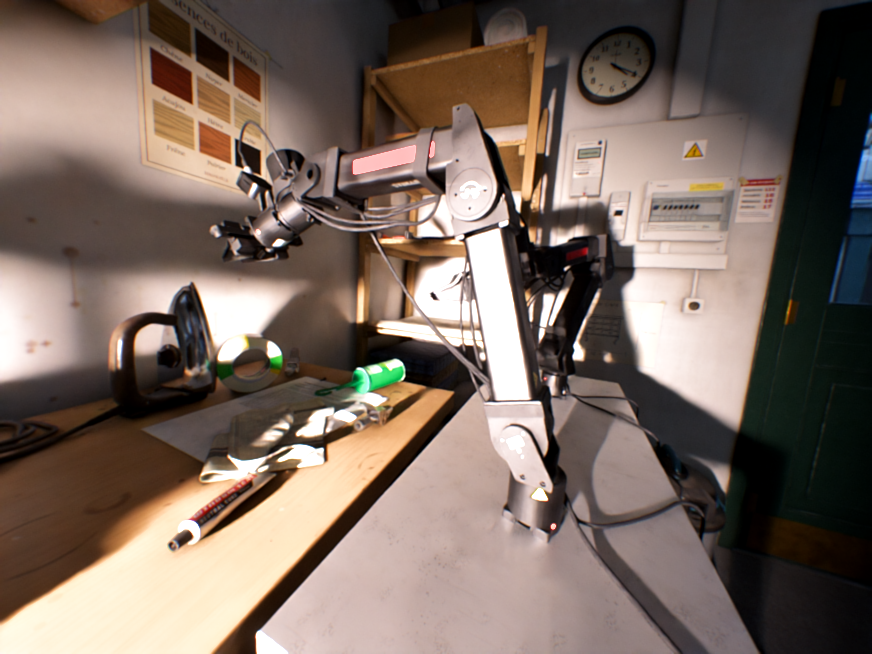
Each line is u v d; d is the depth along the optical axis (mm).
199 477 381
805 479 1248
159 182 646
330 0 1035
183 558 274
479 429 547
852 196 1120
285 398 633
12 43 460
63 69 509
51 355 528
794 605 1111
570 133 1408
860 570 1203
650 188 1267
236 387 639
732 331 1276
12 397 494
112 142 573
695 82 1208
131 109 593
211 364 609
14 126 470
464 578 269
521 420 313
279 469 403
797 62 1133
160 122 637
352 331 1343
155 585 249
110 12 500
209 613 232
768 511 1291
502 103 1328
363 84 1244
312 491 368
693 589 272
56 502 328
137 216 618
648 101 1306
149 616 227
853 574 1212
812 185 1153
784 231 1181
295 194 437
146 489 355
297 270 1019
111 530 298
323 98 1050
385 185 392
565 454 482
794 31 1128
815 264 1168
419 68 1141
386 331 1283
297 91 948
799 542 1263
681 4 1236
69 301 542
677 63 1230
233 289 820
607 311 1436
